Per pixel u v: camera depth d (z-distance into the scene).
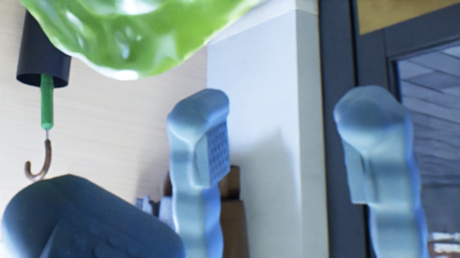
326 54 2.111
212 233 0.259
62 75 1.989
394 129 0.198
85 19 0.176
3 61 2.169
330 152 1.989
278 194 2.010
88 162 2.210
